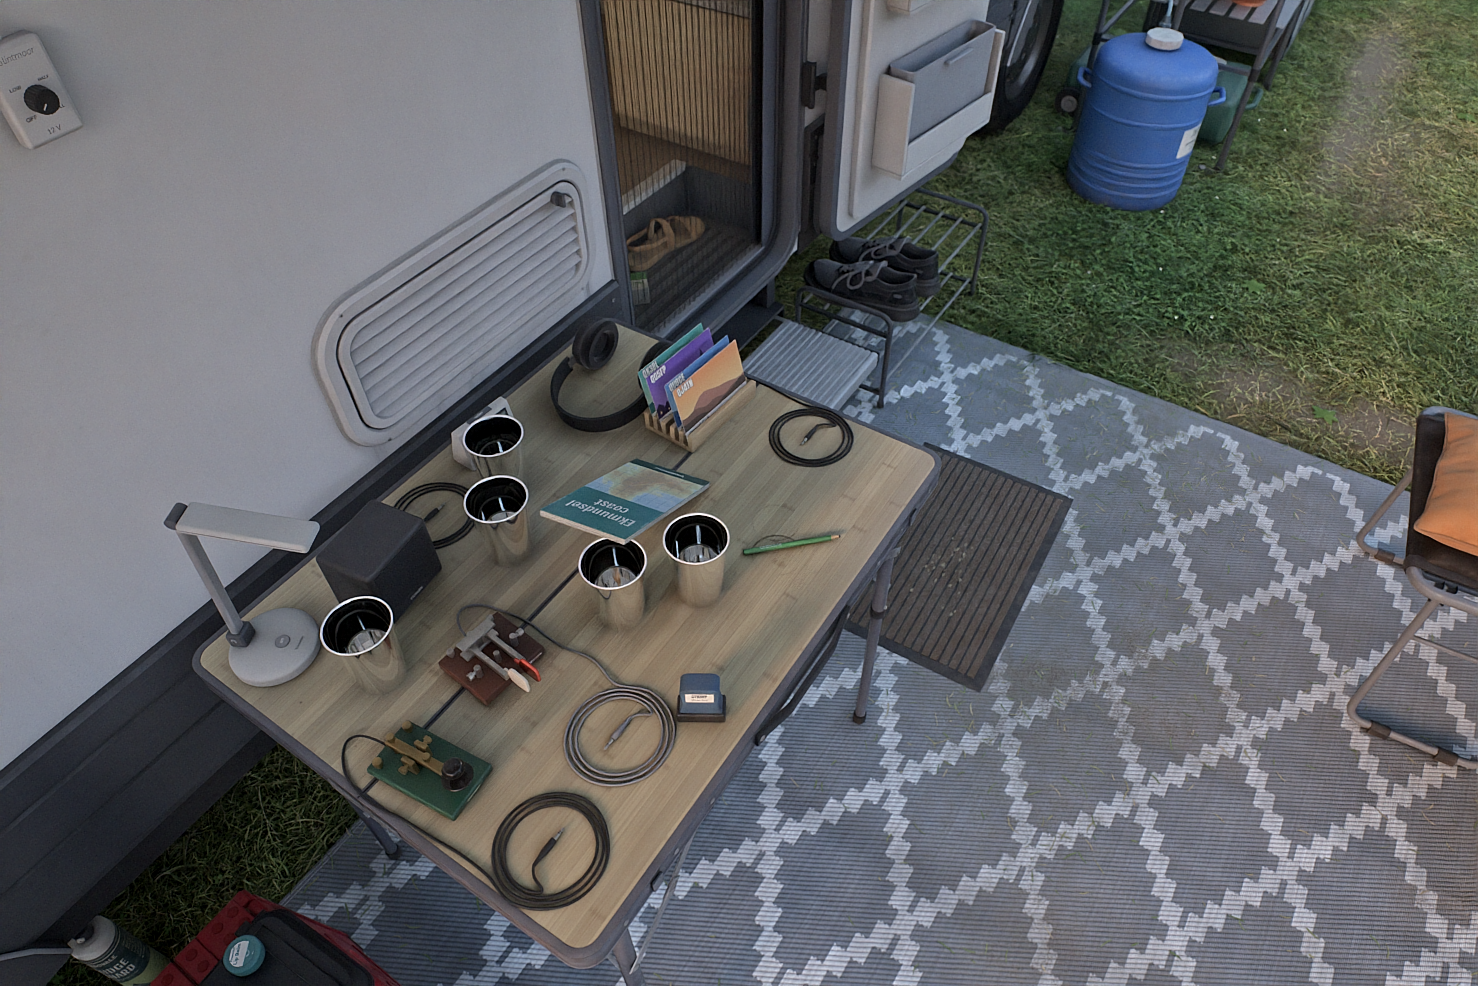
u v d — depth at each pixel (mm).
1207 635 1918
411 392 1301
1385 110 3522
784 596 1149
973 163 3255
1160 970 1484
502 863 929
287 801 1696
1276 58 3547
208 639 1113
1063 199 3081
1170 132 2821
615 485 1201
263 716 1042
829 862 1613
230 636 1069
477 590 1160
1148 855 1611
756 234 2101
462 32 1133
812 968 1497
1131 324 2618
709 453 1317
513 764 1002
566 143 1374
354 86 1039
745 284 2052
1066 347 2562
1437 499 1534
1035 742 1759
